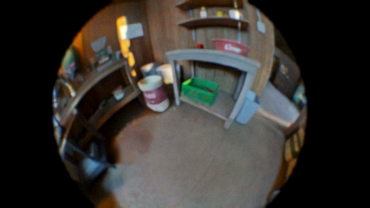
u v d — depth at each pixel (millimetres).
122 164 499
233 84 757
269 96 1029
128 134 784
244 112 607
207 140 660
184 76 1236
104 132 808
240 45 229
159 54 1212
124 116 1038
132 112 1084
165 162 551
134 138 742
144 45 1022
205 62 832
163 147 659
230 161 462
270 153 291
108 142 666
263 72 357
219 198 238
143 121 921
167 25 639
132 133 793
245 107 568
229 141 603
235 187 263
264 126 570
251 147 475
